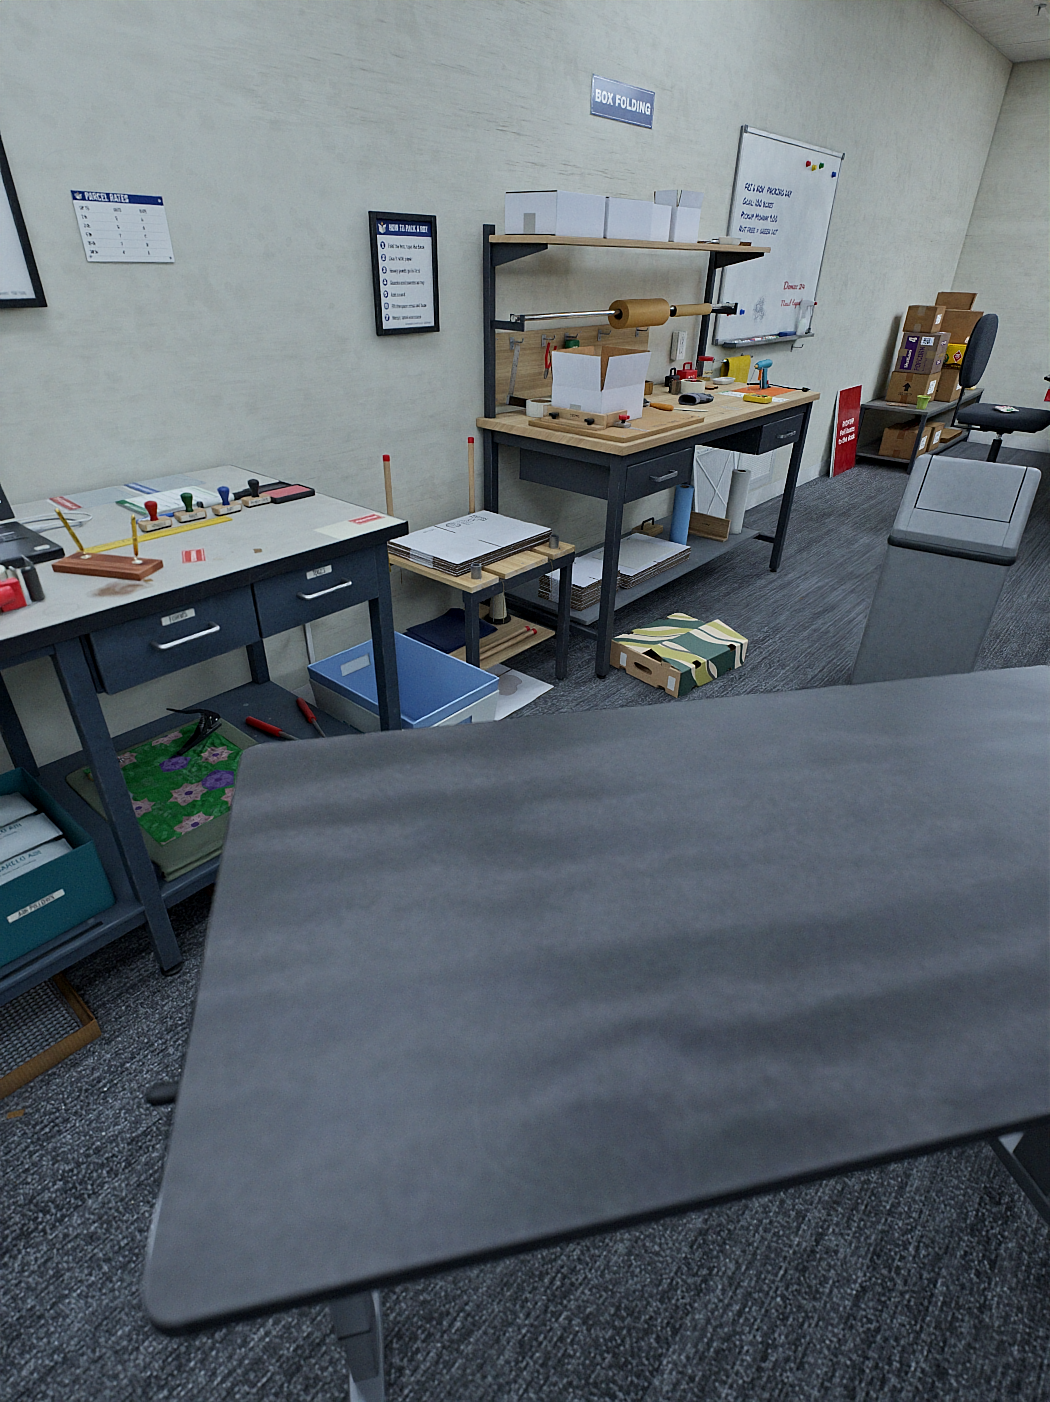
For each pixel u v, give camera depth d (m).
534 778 0.888
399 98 2.052
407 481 2.549
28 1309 1.111
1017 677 1.132
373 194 2.091
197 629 1.364
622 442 2.363
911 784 0.894
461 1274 1.160
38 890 1.372
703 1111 0.545
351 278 2.129
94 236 1.628
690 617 3.045
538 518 3.171
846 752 0.949
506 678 2.782
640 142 2.843
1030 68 5.600
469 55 2.168
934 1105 0.553
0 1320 1.098
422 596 2.800
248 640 1.455
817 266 4.307
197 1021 0.600
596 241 2.412
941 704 1.058
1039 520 4.691
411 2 1.984
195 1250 0.463
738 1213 1.242
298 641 2.434
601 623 2.693
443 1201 0.490
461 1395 1.037
